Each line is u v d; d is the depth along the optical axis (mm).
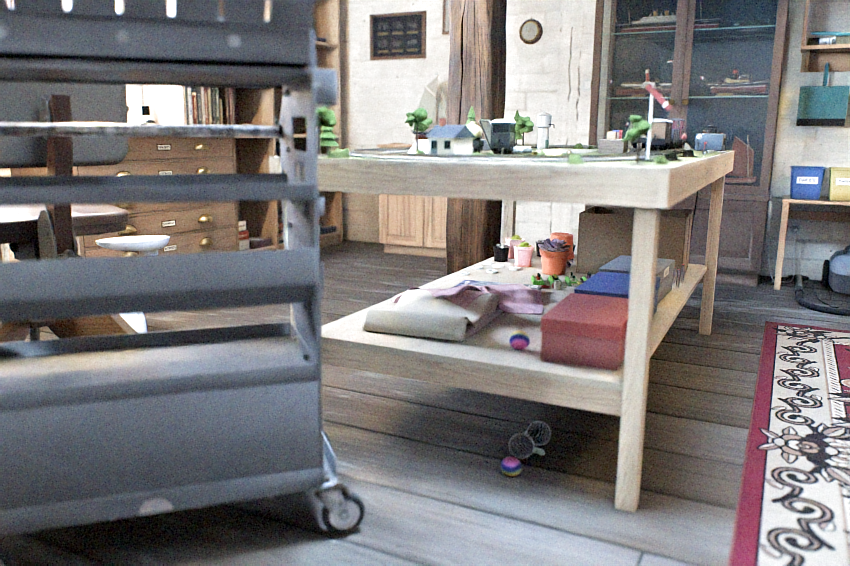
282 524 1602
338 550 1503
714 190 3020
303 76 1424
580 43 4714
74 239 2099
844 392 2431
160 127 1668
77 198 1263
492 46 3254
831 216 4202
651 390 2454
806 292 4000
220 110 4365
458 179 1672
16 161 1990
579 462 1915
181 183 1640
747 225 4049
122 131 1643
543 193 1588
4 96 1933
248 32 1293
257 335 1762
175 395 1385
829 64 4095
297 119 5458
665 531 1586
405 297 2267
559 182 1568
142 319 2944
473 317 2110
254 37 1298
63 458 1343
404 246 5133
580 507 1685
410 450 1979
